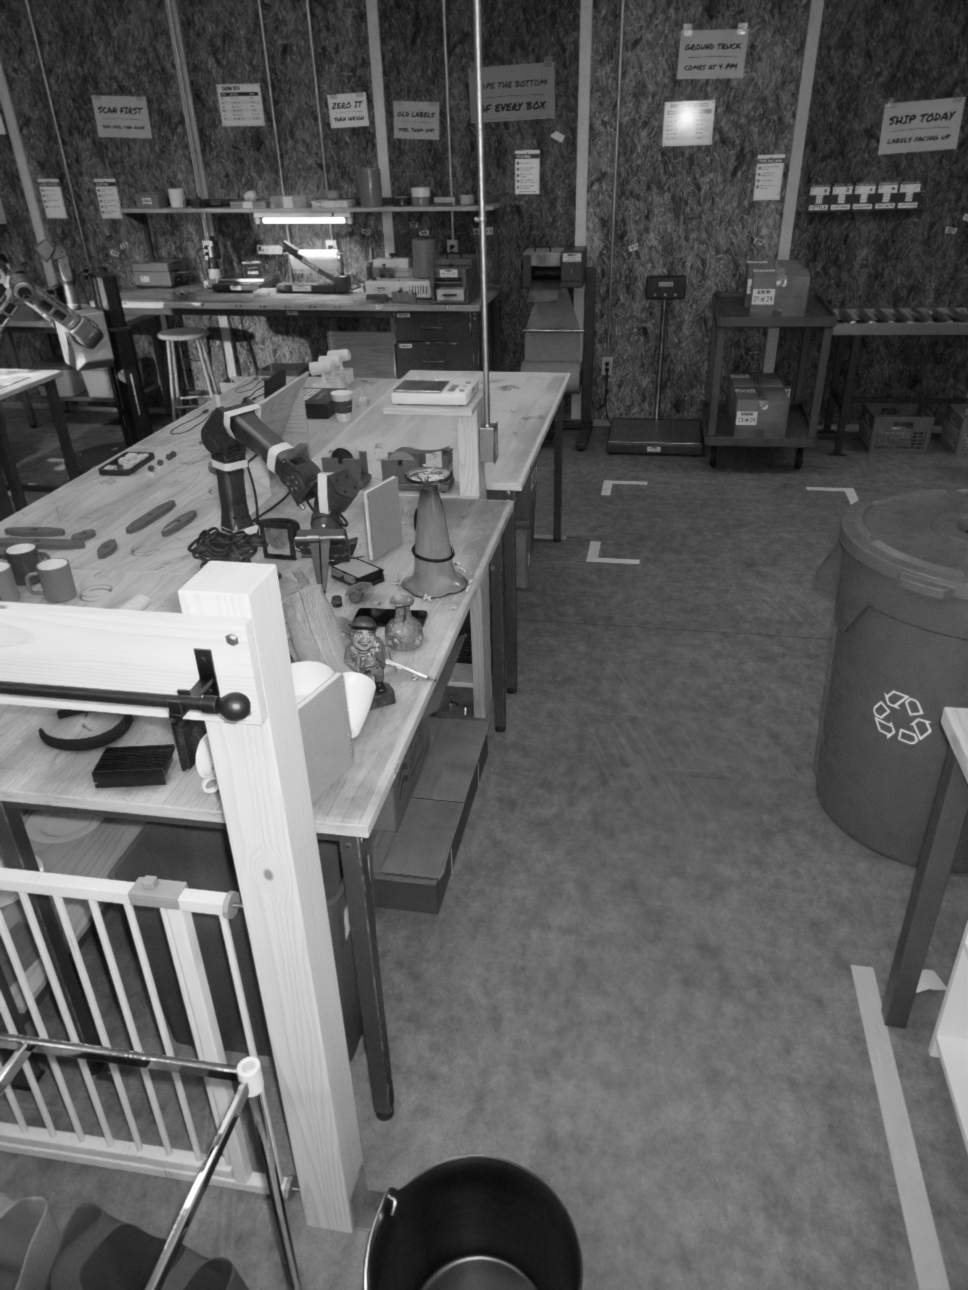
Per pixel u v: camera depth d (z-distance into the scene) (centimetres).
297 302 544.2
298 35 548.7
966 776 159.2
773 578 409.1
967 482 508.5
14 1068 115.2
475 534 252.8
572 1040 205.0
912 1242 167.8
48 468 571.3
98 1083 199.3
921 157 522.4
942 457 546.7
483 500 276.0
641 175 550.7
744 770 288.4
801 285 481.8
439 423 349.9
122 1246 133.7
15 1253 141.9
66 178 612.9
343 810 150.9
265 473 292.2
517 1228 161.8
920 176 526.7
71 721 176.2
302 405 317.8
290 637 197.6
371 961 167.1
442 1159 182.4
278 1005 143.0
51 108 591.0
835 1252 166.6
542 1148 183.8
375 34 539.5
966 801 175.0
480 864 254.3
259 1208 175.4
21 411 691.5
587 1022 208.9
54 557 255.9
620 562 428.2
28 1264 124.4
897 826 245.8
